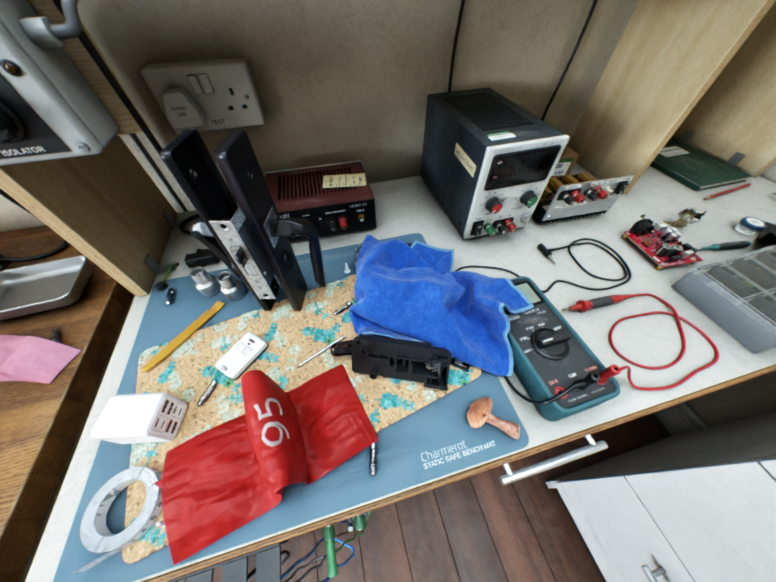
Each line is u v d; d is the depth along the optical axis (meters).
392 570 0.762
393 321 0.354
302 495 0.273
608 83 0.573
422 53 0.499
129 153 0.462
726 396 0.803
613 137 0.587
